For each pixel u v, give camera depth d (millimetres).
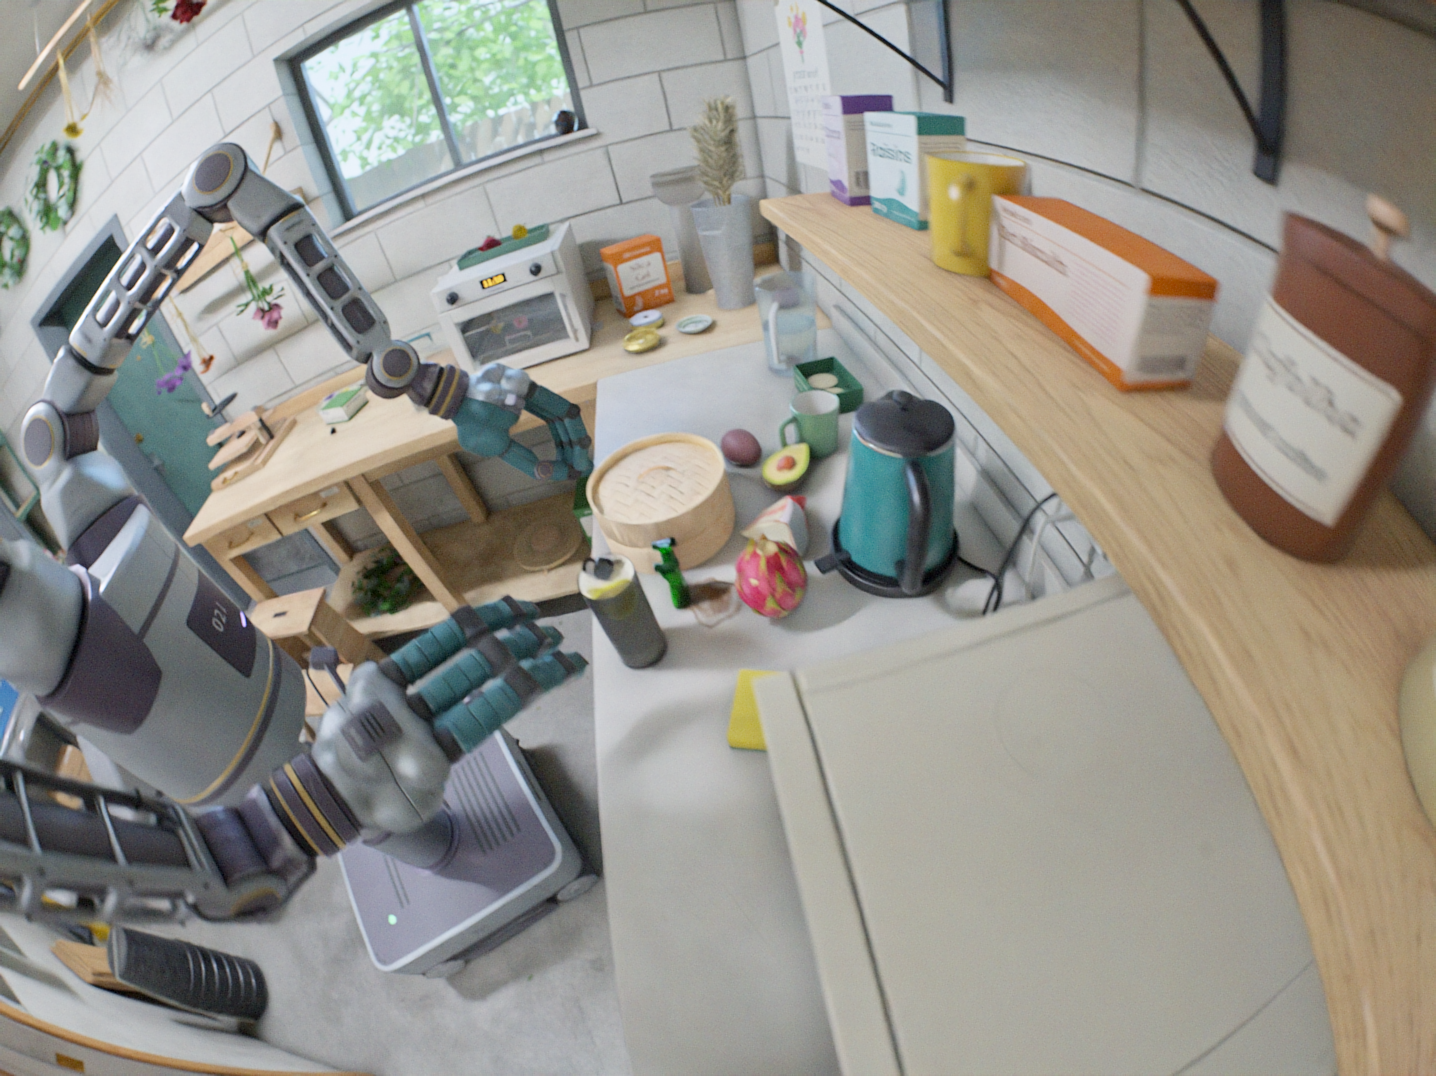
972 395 277
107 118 535
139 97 570
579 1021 986
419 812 343
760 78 1112
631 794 551
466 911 978
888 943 221
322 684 1545
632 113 1239
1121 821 231
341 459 1255
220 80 717
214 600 563
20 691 980
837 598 689
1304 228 88
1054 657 313
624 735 603
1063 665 308
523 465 820
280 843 261
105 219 798
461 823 1137
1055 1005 174
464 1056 901
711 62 1154
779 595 613
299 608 1467
